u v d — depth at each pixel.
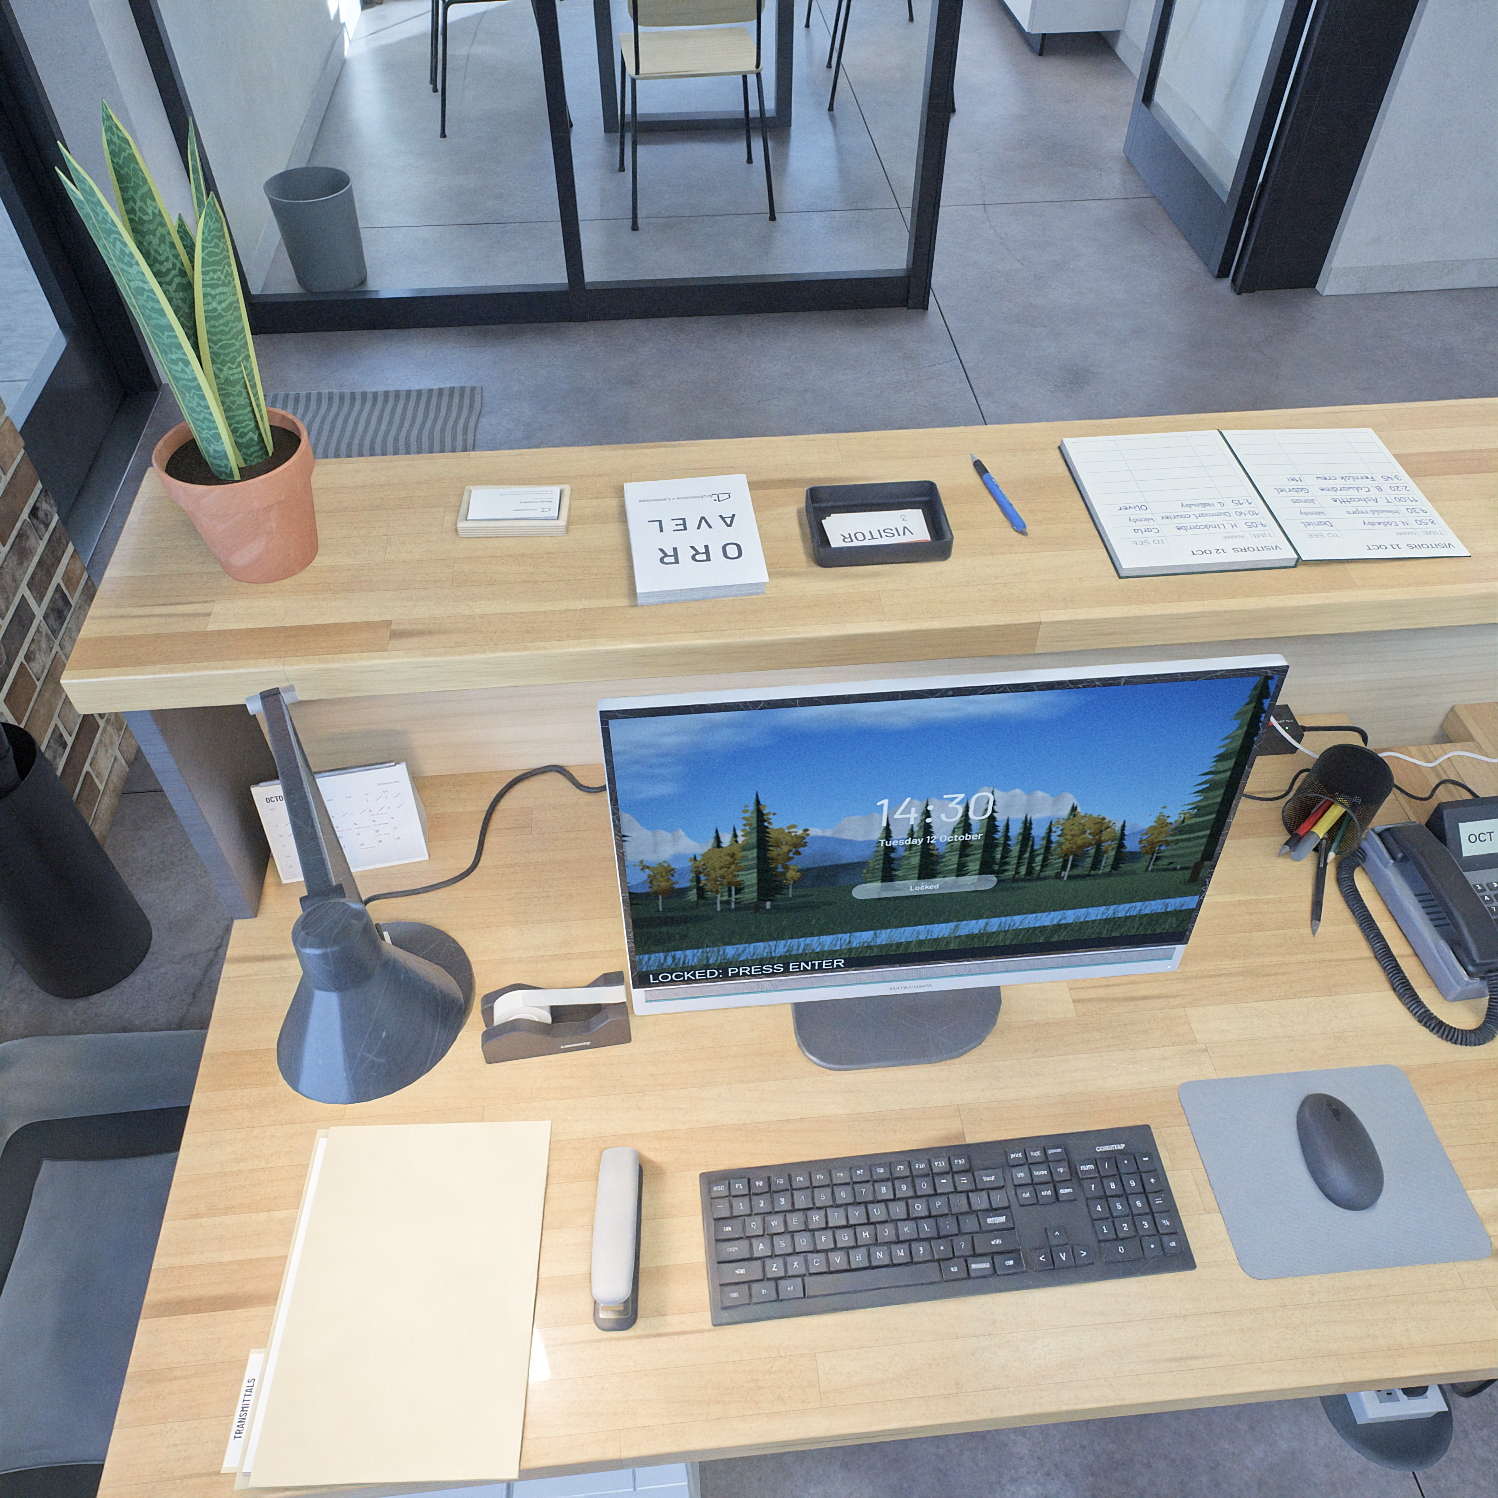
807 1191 1.110
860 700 0.924
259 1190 1.129
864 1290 1.060
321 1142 1.155
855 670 1.417
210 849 1.242
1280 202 3.637
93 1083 1.847
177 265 0.946
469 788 1.461
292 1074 0.797
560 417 3.354
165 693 1.070
